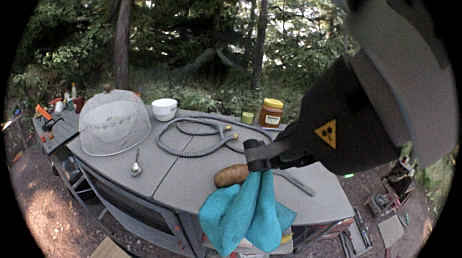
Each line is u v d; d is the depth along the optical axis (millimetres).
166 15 5304
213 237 241
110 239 170
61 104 503
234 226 187
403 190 477
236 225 186
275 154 99
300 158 104
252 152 104
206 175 350
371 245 445
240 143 510
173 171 343
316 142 70
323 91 65
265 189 188
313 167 409
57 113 478
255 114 2569
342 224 615
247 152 106
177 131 536
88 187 640
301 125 81
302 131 80
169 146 440
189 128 570
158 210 291
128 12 1741
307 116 76
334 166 65
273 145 101
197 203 268
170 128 550
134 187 265
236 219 188
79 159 308
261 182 210
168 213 286
